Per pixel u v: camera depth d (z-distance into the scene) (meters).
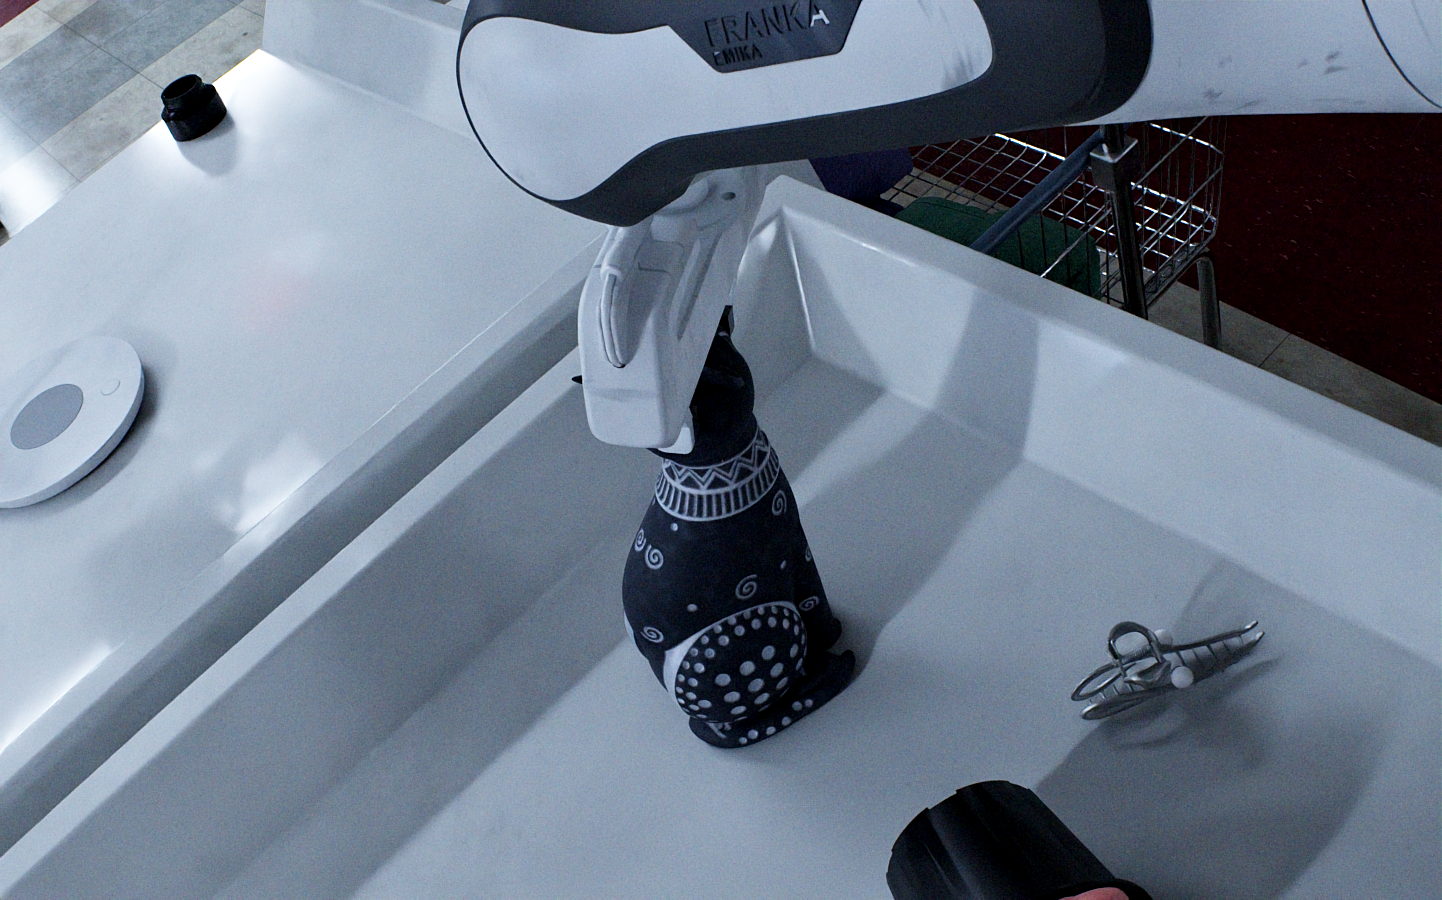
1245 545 0.860
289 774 0.913
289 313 1.277
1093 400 0.913
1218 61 0.357
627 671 0.932
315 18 1.537
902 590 0.918
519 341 1.045
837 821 0.824
